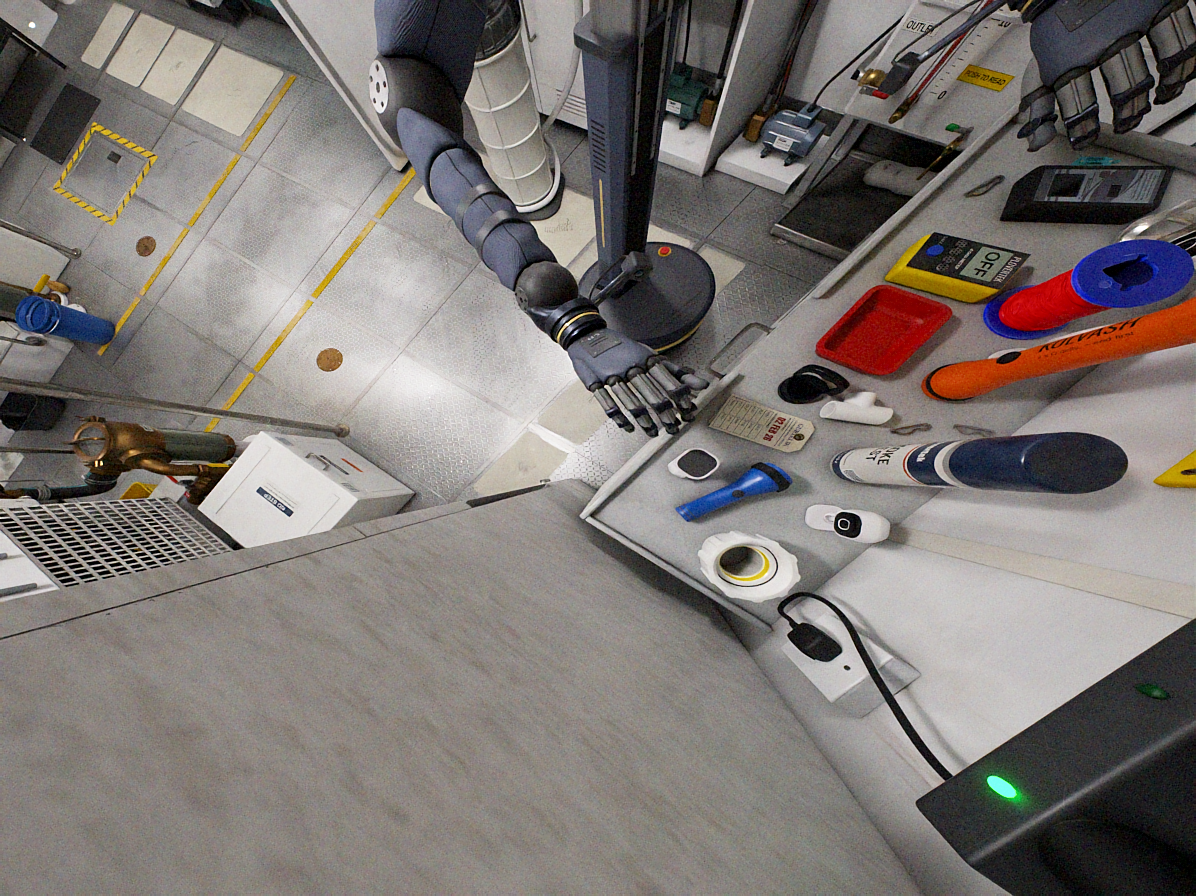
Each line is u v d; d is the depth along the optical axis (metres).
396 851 0.087
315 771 0.093
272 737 0.095
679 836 0.134
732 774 0.186
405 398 1.557
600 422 1.370
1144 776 0.132
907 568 0.347
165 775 0.078
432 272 1.537
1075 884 0.127
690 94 1.167
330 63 1.159
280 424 1.313
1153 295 0.297
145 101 1.928
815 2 0.899
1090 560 0.241
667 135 1.284
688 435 0.451
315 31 1.086
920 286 0.391
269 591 0.137
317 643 0.128
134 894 0.063
